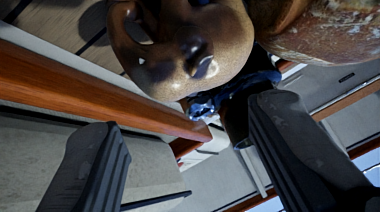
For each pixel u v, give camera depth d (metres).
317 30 0.159
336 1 0.141
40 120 0.223
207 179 2.275
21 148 0.188
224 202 2.183
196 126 0.407
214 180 2.266
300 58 0.199
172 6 0.141
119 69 0.229
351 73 1.688
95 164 0.053
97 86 0.222
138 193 0.282
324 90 1.745
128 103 0.254
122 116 0.238
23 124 0.201
